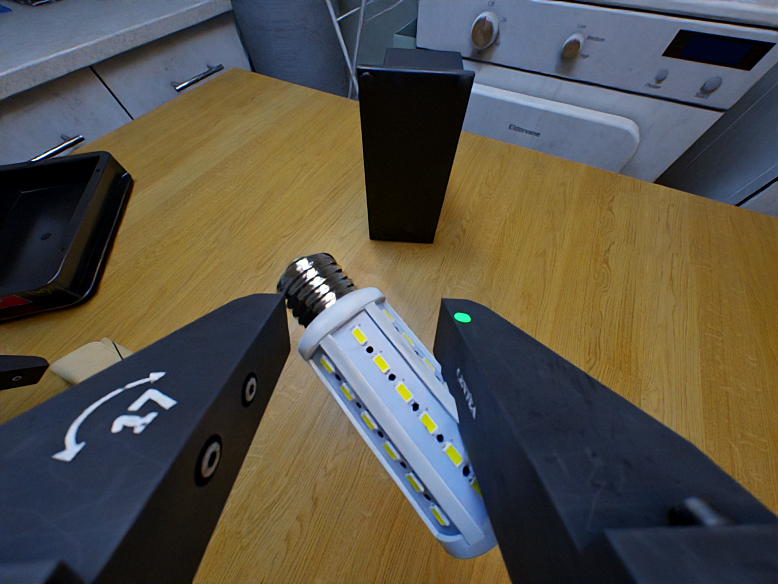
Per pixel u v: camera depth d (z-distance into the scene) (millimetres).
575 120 603
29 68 514
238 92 693
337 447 286
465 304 94
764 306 369
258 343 71
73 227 375
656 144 604
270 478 272
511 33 576
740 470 273
